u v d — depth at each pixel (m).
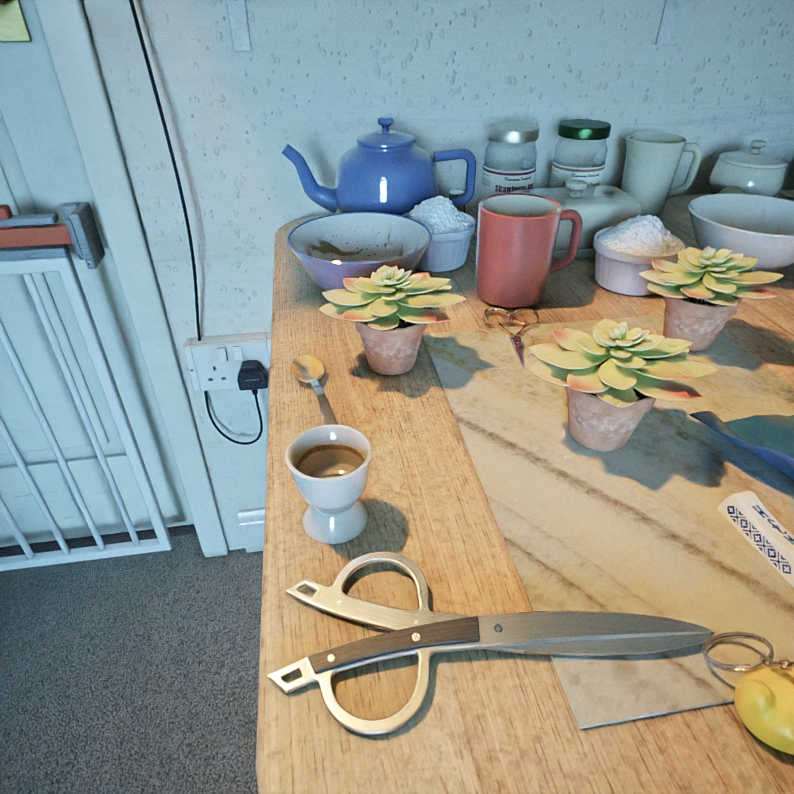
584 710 0.259
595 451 0.403
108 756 0.921
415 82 0.782
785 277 0.649
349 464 0.352
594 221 0.675
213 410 1.039
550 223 0.537
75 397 0.955
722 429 0.383
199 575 1.205
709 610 0.300
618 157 0.888
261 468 1.138
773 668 0.252
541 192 0.709
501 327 0.542
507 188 0.759
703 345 0.507
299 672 0.277
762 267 0.622
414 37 0.751
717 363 0.498
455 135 0.830
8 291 0.942
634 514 0.355
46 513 1.091
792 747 0.237
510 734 0.254
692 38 0.806
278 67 0.746
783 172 0.795
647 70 0.821
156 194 0.811
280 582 0.319
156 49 0.713
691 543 0.336
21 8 0.733
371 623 0.293
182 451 1.063
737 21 0.803
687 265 0.487
